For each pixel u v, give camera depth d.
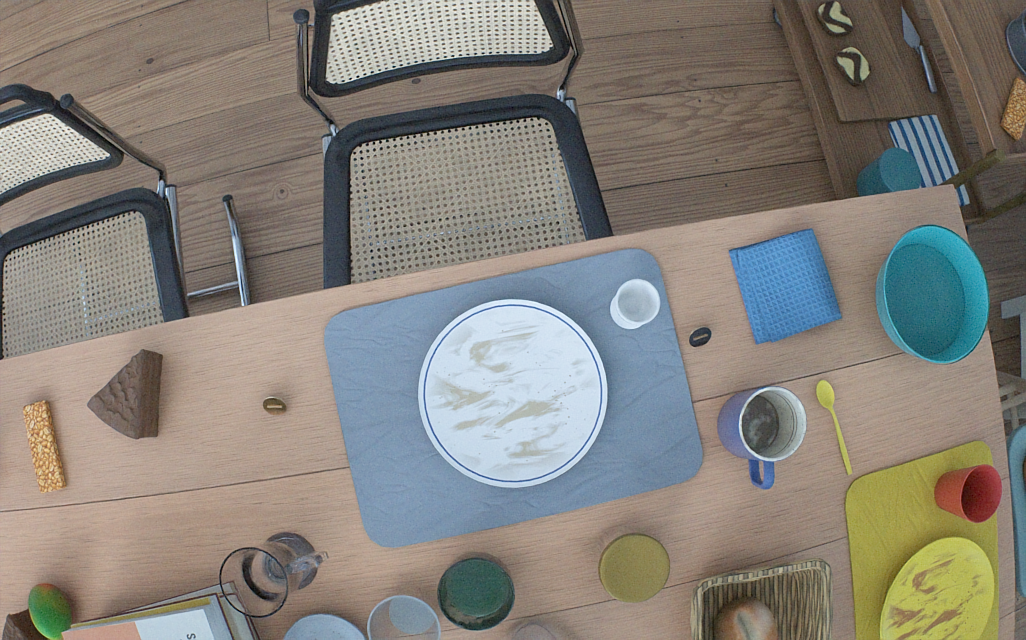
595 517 0.897
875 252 0.936
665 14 1.775
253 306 0.929
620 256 0.931
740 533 0.893
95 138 1.059
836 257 0.935
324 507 0.899
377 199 1.255
